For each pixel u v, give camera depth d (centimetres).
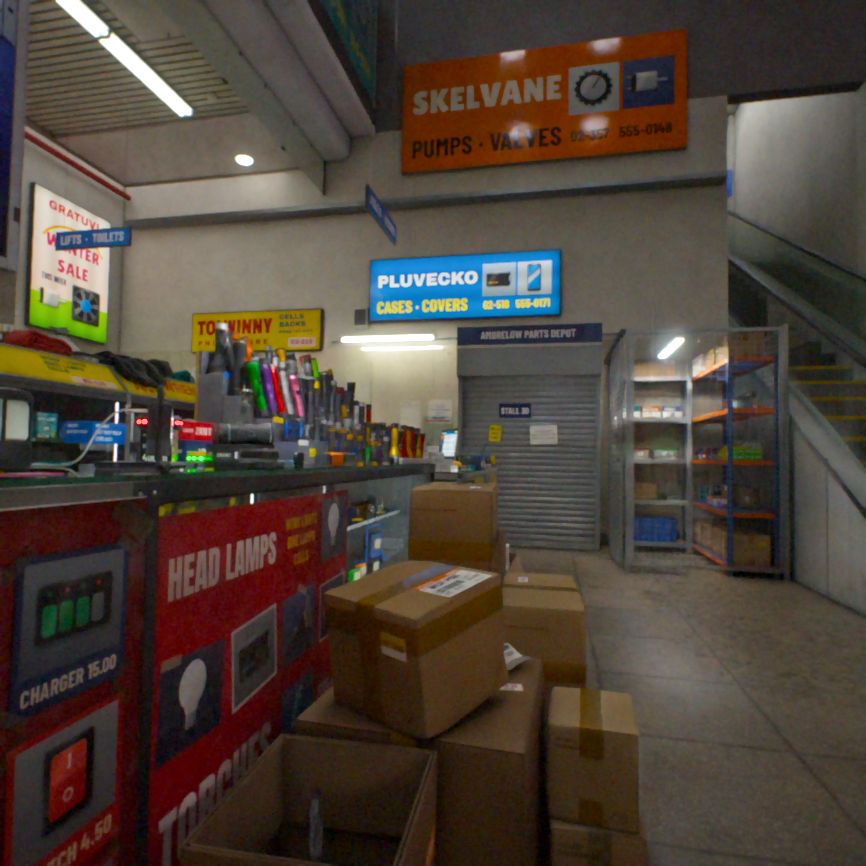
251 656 102.1
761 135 944.9
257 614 104.0
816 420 473.8
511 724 103.0
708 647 301.6
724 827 153.3
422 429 719.0
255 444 135.8
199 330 784.3
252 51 554.7
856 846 146.5
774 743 199.6
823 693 243.8
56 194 705.4
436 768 93.0
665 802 164.0
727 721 215.9
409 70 734.0
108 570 67.2
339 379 745.0
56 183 712.3
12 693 55.4
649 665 273.6
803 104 786.1
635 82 674.1
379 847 95.7
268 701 108.4
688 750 193.8
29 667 57.1
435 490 153.7
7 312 278.0
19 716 56.1
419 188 732.3
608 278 678.6
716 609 379.5
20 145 278.0
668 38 668.1
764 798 166.8
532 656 148.0
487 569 150.9
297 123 673.9
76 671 62.8
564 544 624.6
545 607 148.3
